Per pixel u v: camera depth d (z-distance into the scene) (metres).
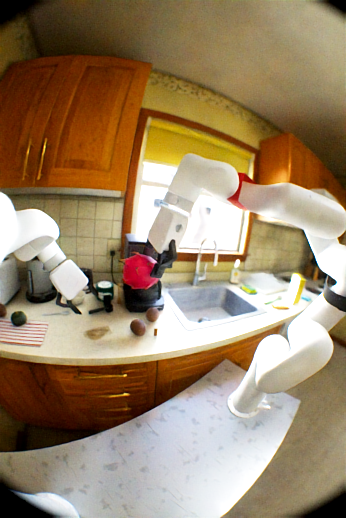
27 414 0.387
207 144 1.055
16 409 0.359
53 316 0.563
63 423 0.484
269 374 0.271
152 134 0.906
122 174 0.613
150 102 0.815
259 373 0.294
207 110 0.958
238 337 0.649
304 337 0.258
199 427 0.336
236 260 1.336
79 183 0.557
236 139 1.081
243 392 0.382
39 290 0.618
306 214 0.263
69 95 0.421
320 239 0.340
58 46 0.327
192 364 0.650
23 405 0.375
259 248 1.422
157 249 0.389
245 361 0.825
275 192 0.313
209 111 0.965
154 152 0.941
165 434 0.306
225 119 1.024
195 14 0.260
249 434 0.295
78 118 0.476
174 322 0.705
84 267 0.924
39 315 0.536
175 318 0.737
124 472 0.164
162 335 0.606
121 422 0.622
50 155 0.478
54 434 0.470
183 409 0.403
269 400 0.418
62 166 0.517
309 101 0.688
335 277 0.273
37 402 0.406
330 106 0.619
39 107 0.383
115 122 0.545
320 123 0.868
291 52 0.352
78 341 0.476
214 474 0.176
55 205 0.779
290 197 0.267
